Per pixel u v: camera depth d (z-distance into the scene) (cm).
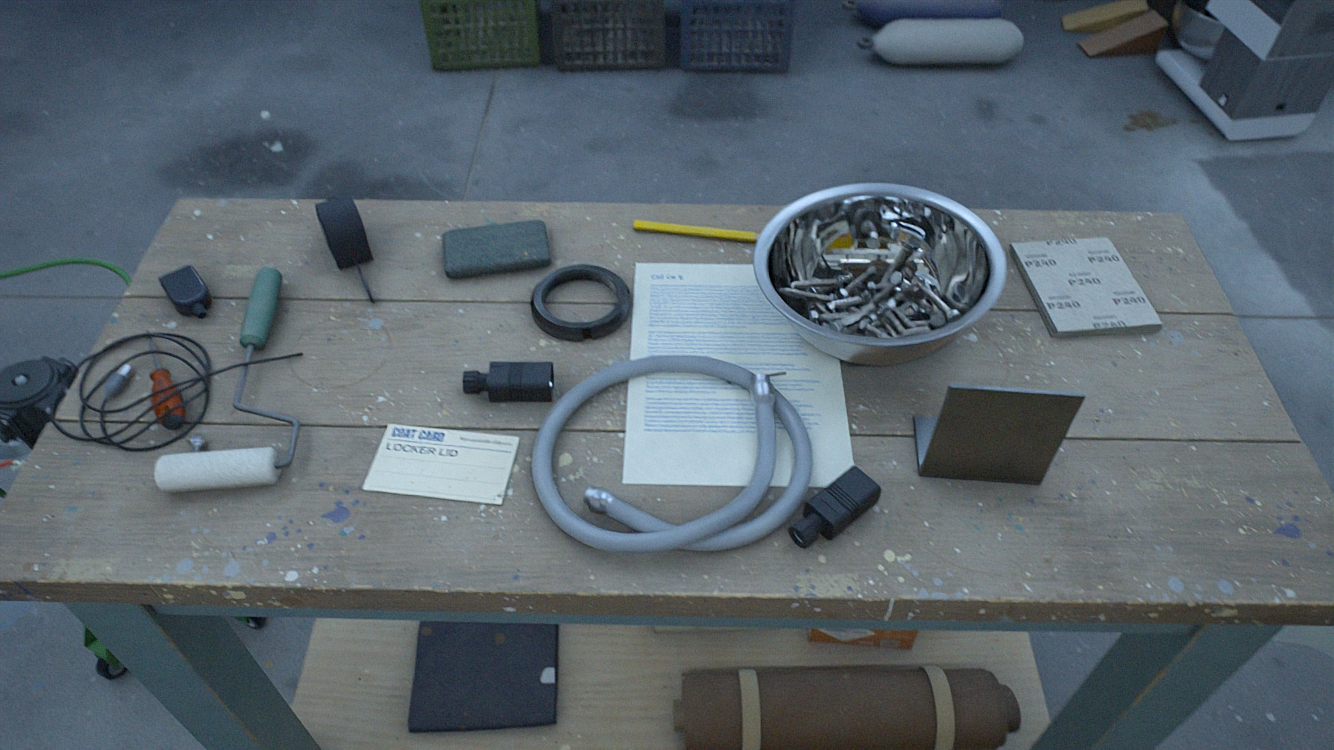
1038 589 78.4
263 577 79.1
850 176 264.4
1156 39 305.6
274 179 263.1
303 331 98.2
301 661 169.1
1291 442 89.2
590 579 79.1
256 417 90.6
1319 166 268.6
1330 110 287.8
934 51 294.9
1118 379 94.0
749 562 80.2
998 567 79.8
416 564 80.0
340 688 143.1
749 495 81.5
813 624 89.4
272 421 90.3
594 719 140.1
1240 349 96.8
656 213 111.2
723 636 148.9
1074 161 269.6
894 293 100.8
